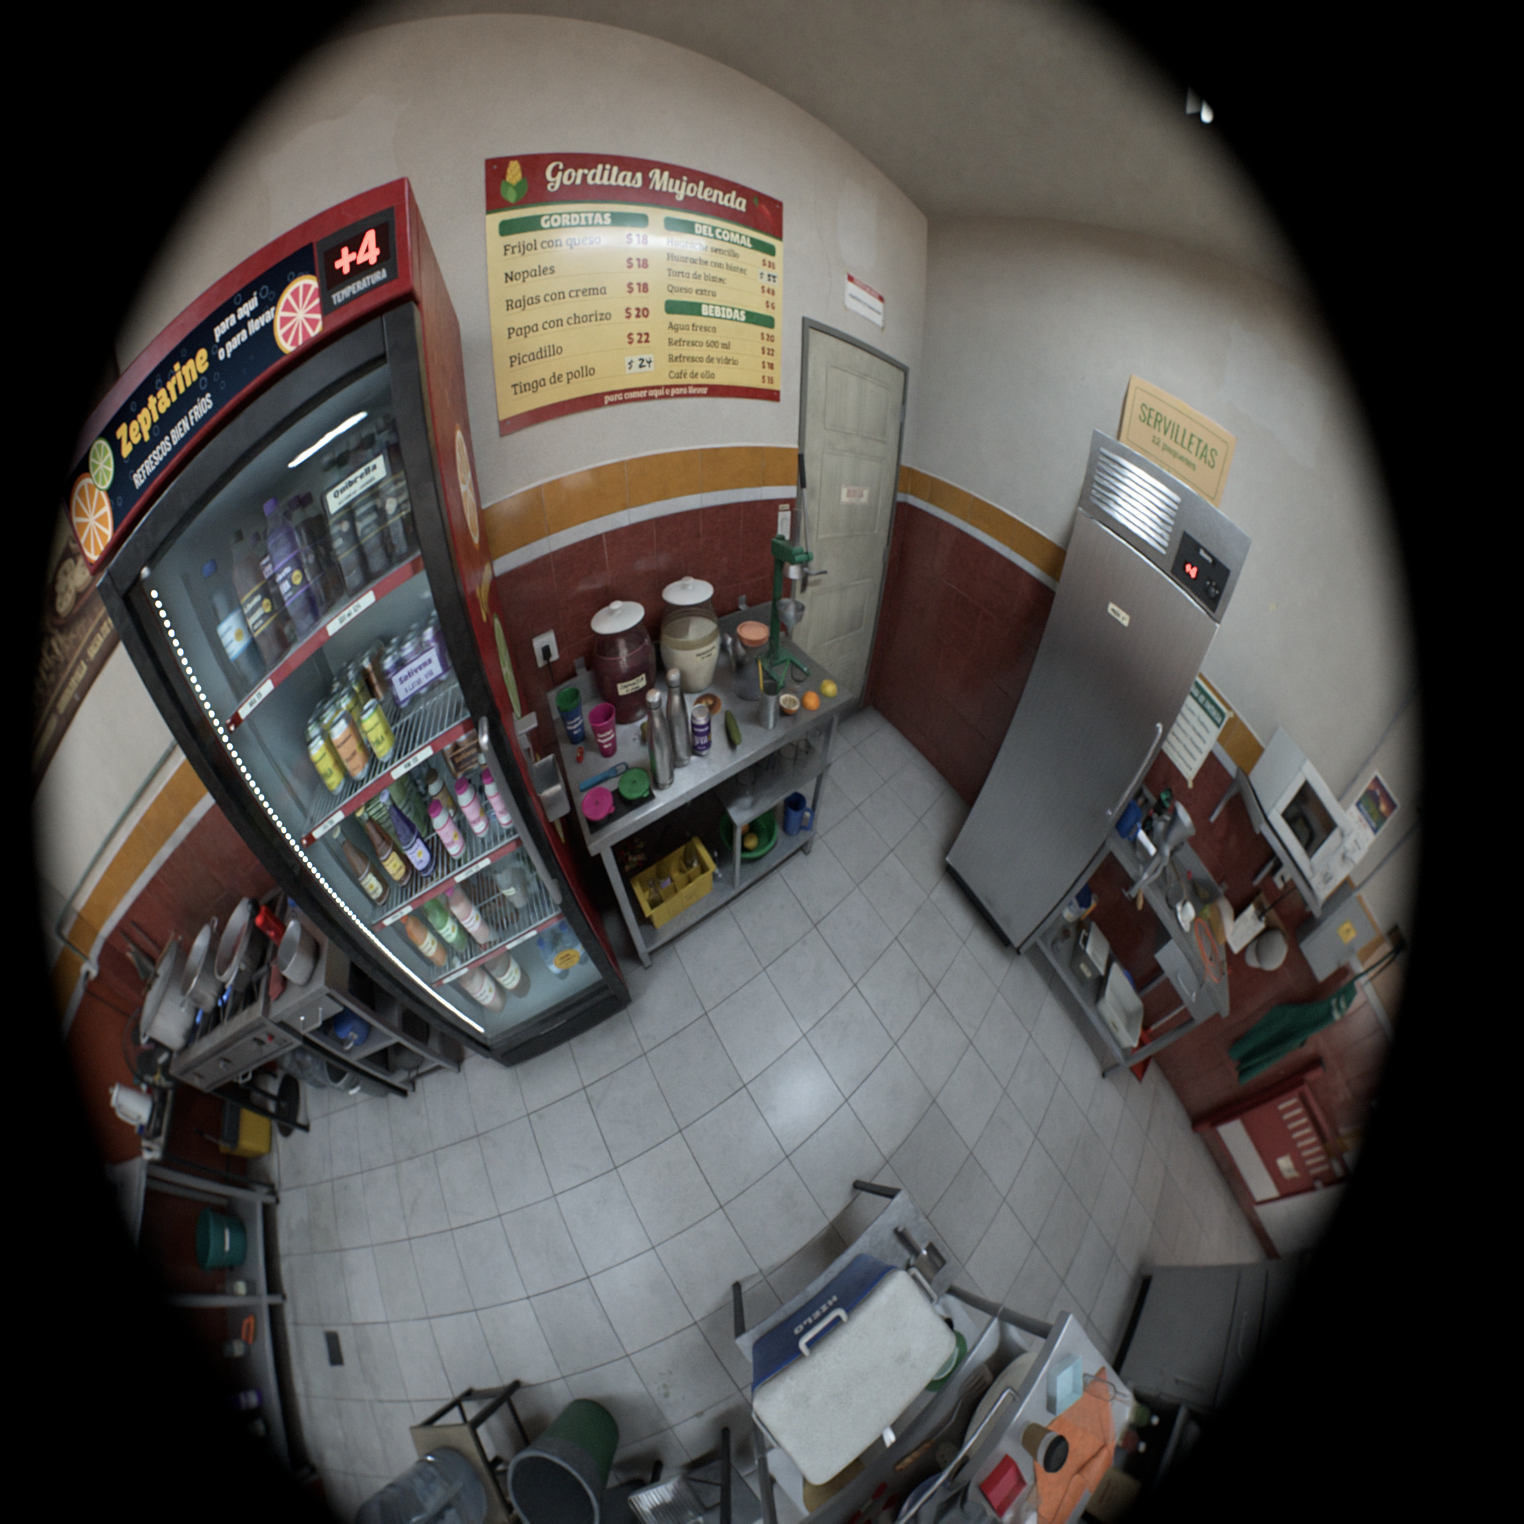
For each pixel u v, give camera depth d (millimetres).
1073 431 764
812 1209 919
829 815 2133
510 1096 1119
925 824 2071
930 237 777
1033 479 1076
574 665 1287
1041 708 1042
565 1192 910
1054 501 1019
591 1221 852
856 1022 1408
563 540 1026
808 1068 1300
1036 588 1294
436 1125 918
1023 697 1113
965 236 634
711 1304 675
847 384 1221
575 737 1184
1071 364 604
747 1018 1451
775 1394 224
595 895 1804
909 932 1655
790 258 768
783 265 781
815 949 1642
